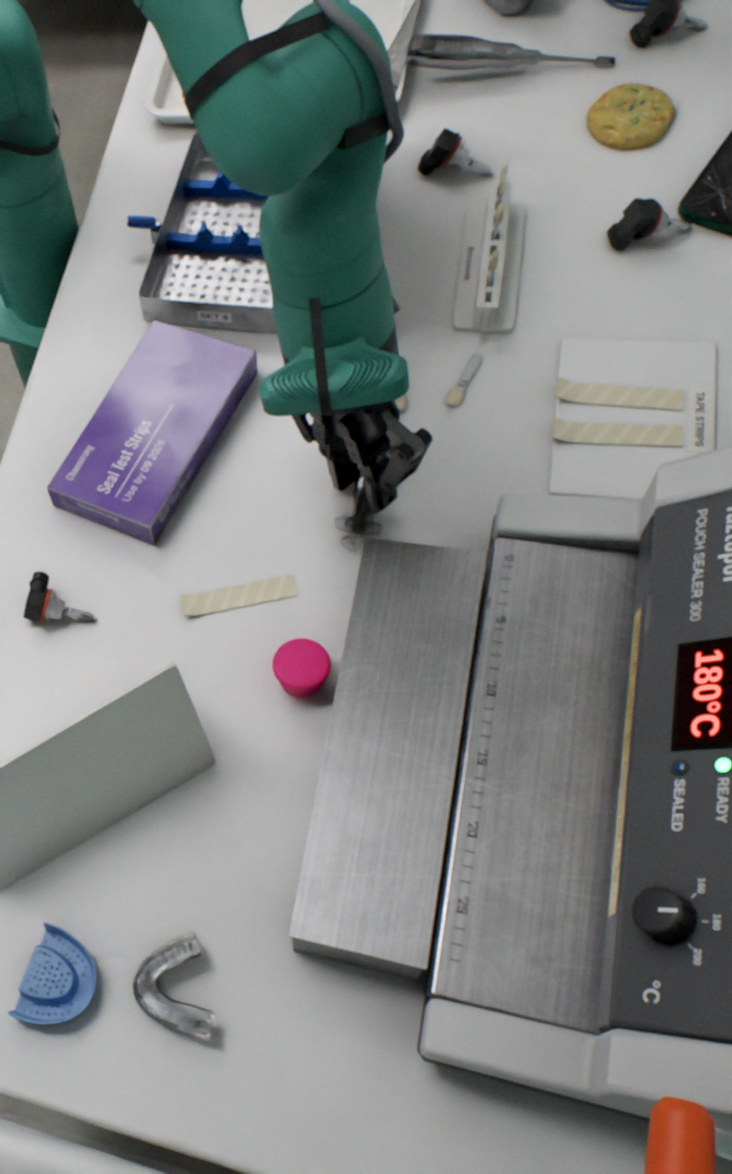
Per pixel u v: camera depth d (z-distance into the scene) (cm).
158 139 109.4
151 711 74.0
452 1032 64.6
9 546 93.3
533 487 83.7
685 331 86.1
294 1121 69.4
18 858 78.8
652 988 57.6
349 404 68.6
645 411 83.6
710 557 65.5
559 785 69.5
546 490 83.3
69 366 100.0
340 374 68.0
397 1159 67.2
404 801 71.5
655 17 96.4
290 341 71.1
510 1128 66.4
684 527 67.7
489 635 74.8
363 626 77.3
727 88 94.9
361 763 73.2
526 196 95.3
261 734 80.8
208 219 103.1
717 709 61.1
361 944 68.4
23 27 91.2
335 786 73.0
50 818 77.3
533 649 73.6
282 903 75.3
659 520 69.3
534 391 87.1
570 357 87.2
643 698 65.0
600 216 92.6
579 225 92.7
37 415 98.5
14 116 96.6
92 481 90.4
